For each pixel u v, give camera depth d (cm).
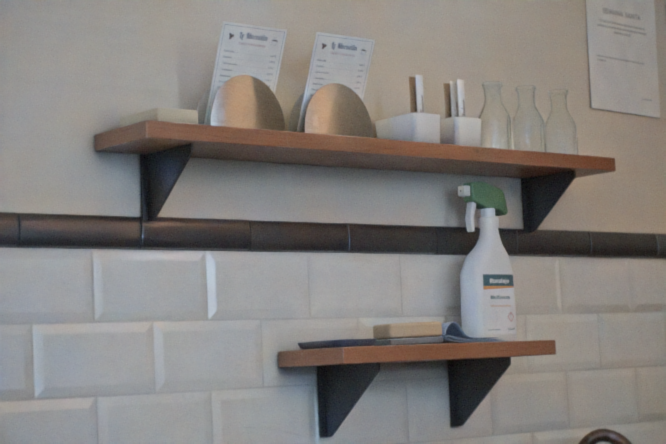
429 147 249.6
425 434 261.9
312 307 249.1
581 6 299.4
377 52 263.6
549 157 267.9
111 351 223.9
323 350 234.4
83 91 225.4
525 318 280.9
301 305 247.3
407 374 260.8
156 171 228.4
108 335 223.9
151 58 233.7
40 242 217.7
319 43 240.0
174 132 217.8
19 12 219.9
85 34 226.6
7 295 214.1
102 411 222.1
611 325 295.5
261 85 235.7
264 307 242.5
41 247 218.5
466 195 263.6
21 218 216.1
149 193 229.7
